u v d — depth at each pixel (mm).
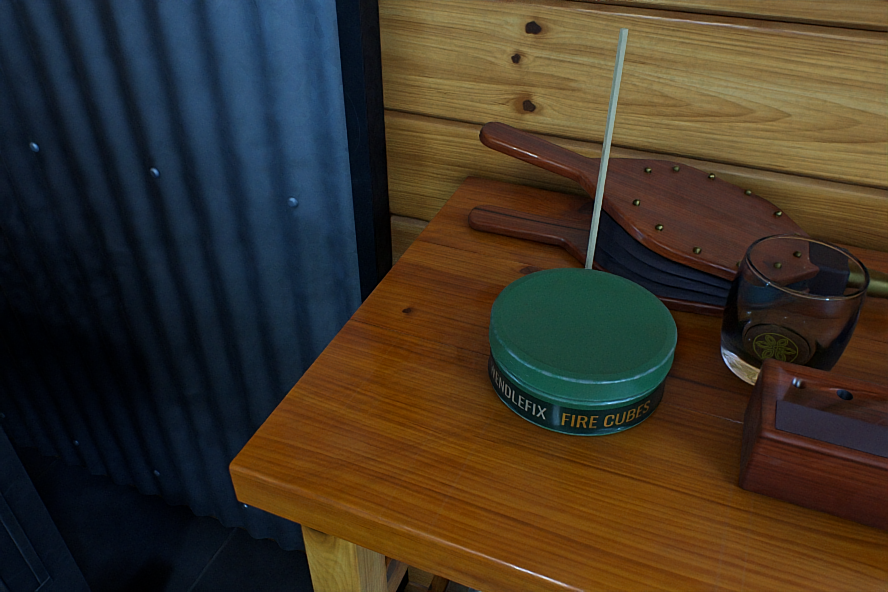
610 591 369
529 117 698
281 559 1382
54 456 1590
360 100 711
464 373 503
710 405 478
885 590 369
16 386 1397
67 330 1212
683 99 632
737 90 611
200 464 1296
